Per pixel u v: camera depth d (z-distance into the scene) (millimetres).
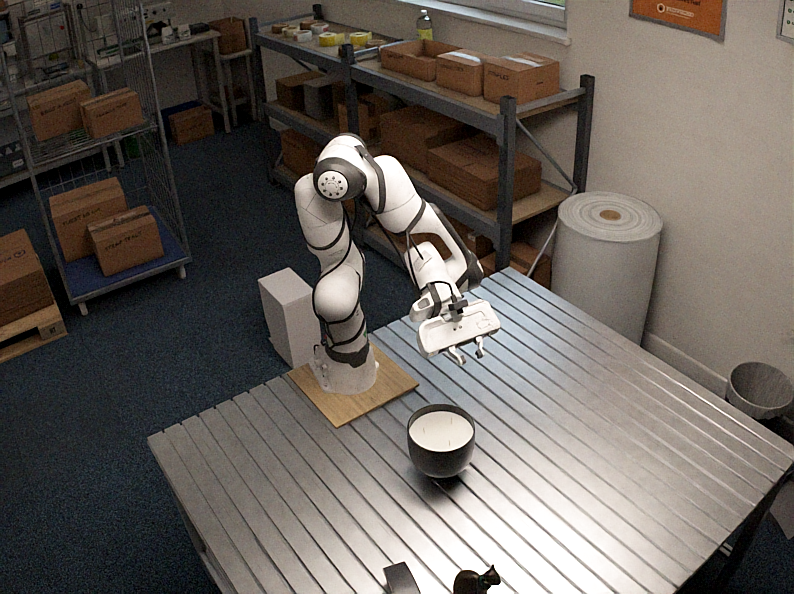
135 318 3498
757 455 1611
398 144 3435
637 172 2789
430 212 1617
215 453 1737
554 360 1988
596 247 2527
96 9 5081
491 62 2698
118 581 2163
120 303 3623
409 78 3103
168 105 5890
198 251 4049
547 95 2745
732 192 2421
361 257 1791
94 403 2950
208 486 1642
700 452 1643
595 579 1368
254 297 3613
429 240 3604
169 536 2339
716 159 2429
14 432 2785
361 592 1382
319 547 1495
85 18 5058
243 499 1607
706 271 2661
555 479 1616
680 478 1580
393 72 3198
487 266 3172
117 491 2516
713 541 1416
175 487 1639
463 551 1460
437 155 3142
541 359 1995
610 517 1505
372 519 1547
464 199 3083
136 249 3543
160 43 5067
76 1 4712
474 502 1575
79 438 2761
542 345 2048
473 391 1897
